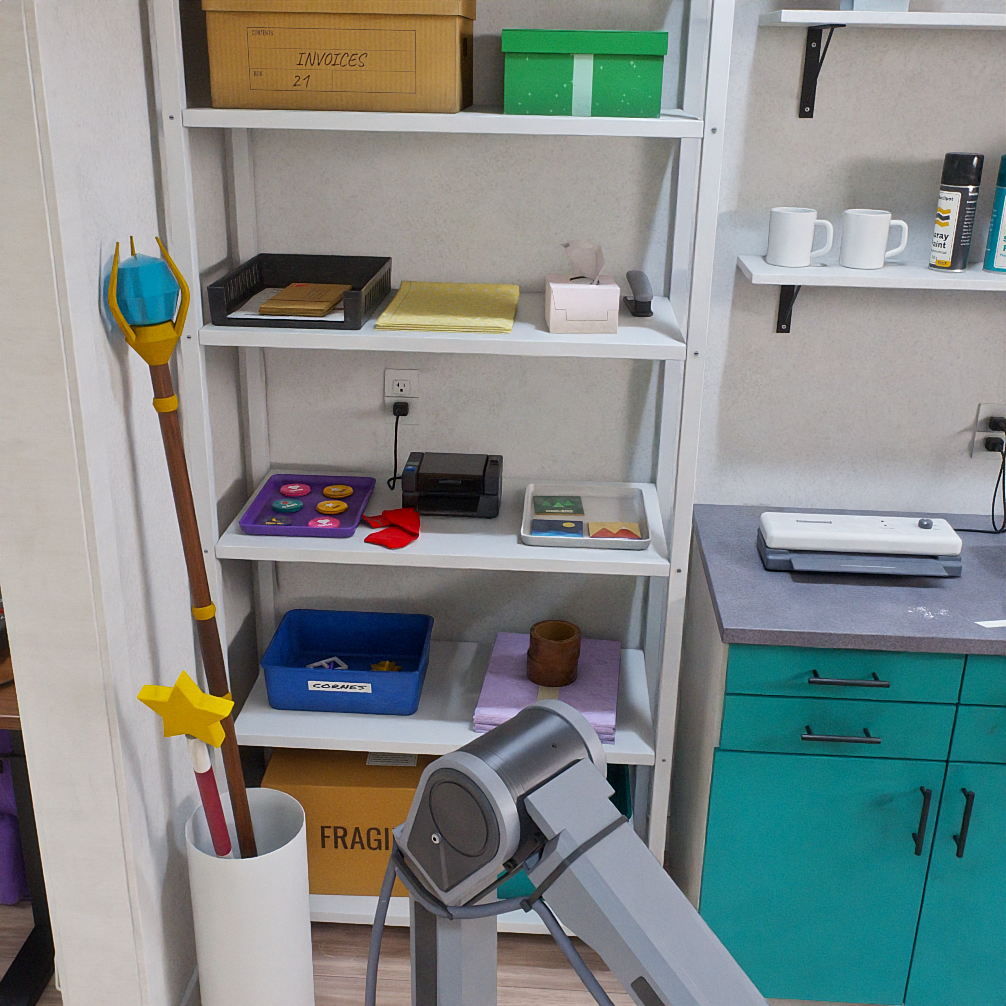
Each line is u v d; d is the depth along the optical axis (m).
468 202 2.197
